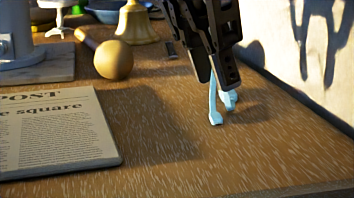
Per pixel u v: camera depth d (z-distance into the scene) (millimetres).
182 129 444
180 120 465
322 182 345
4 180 353
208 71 500
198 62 494
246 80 586
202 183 347
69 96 516
